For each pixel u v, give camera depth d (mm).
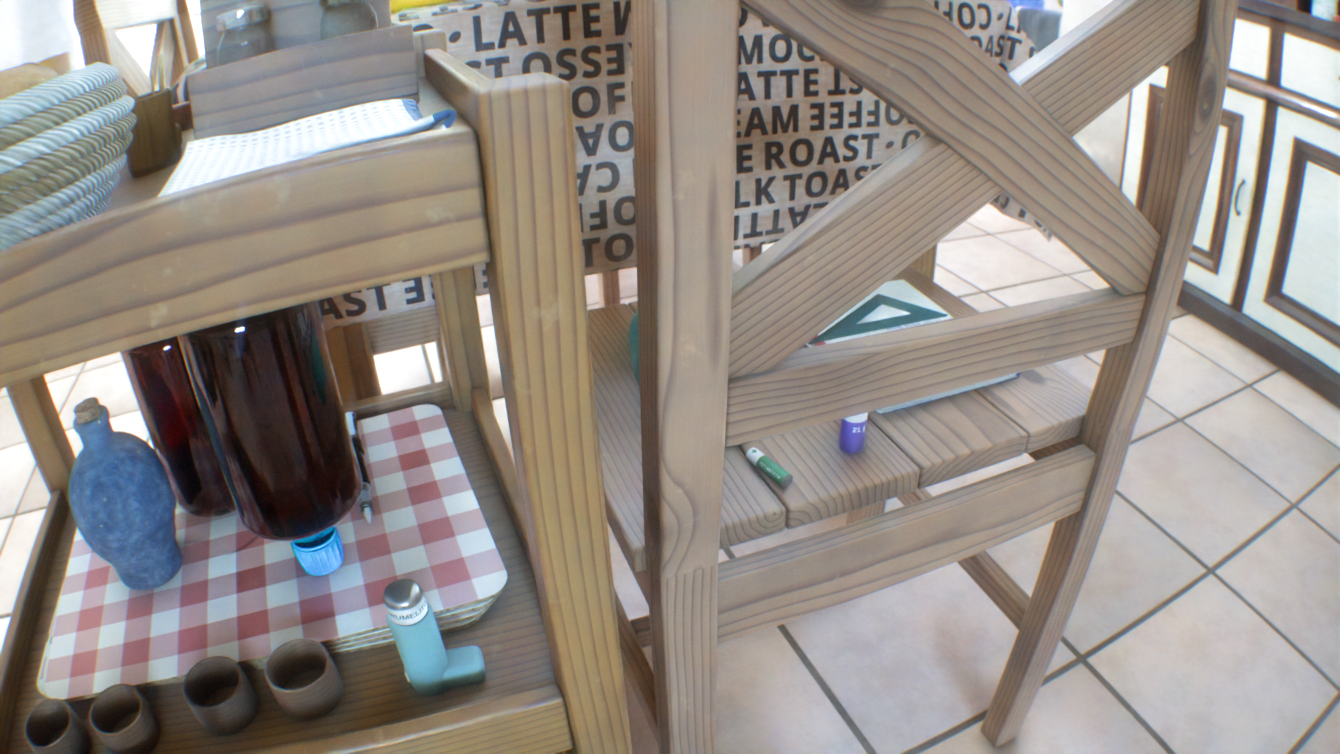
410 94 460
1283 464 1256
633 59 347
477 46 712
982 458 617
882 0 346
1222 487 1220
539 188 284
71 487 433
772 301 427
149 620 468
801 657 1008
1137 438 1378
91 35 647
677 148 348
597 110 786
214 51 435
